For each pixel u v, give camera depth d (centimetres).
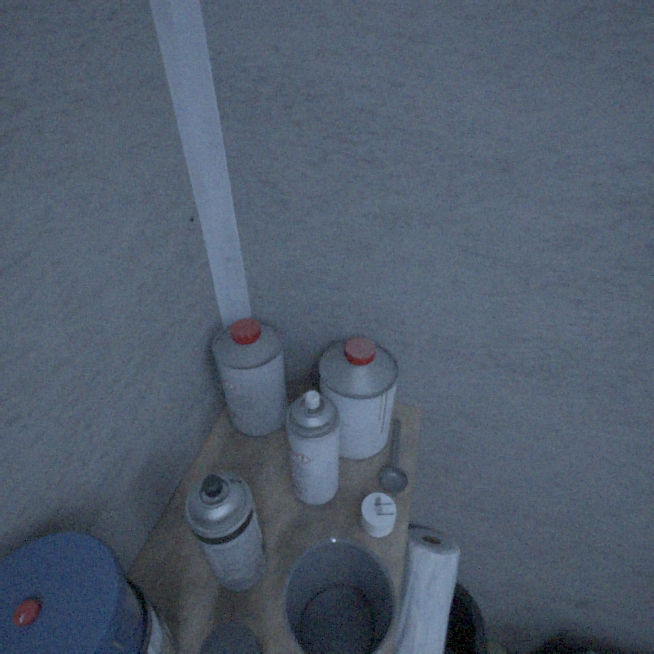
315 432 45.6
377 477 58.9
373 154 44.4
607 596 92.0
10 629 26.3
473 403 64.5
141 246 42.3
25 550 30.1
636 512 70.8
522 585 99.6
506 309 52.2
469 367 60.0
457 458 74.5
